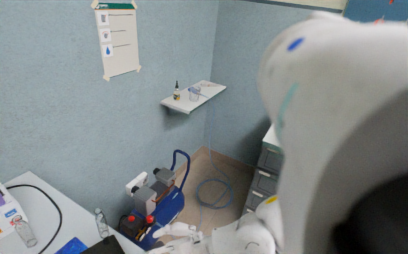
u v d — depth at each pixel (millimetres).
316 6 1330
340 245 95
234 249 399
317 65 111
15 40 650
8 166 752
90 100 944
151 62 1194
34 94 745
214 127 2133
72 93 862
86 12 801
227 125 2047
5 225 588
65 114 866
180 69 1464
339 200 98
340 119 83
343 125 81
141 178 1447
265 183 1206
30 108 749
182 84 1552
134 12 983
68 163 957
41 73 741
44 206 692
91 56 877
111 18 895
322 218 104
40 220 651
